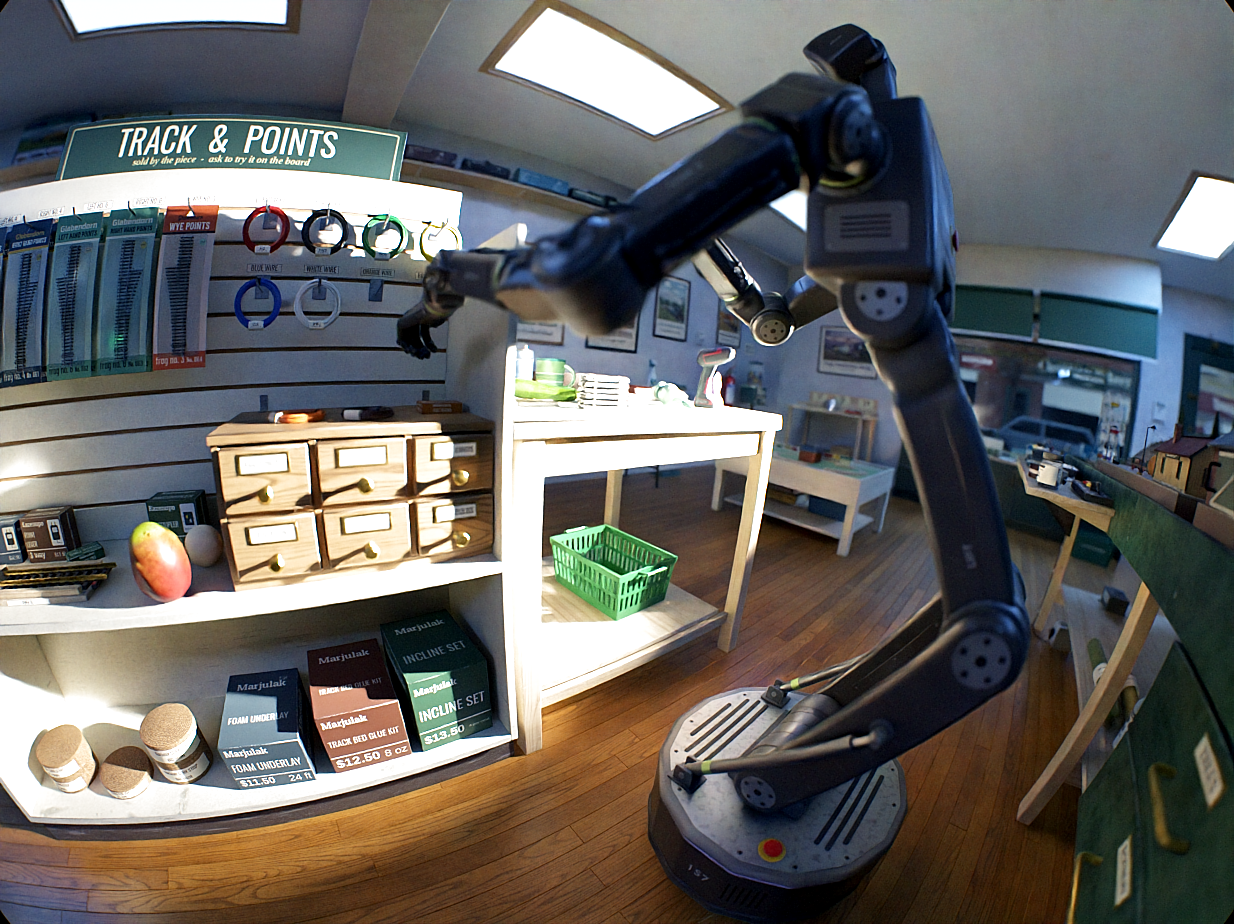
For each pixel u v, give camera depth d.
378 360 0.858
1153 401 1.927
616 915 0.519
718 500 3.086
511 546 0.826
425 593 1.057
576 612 1.329
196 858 0.350
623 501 3.173
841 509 2.675
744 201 0.340
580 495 3.238
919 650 0.580
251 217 0.558
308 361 0.757
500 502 0.743
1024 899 0.329
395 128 2.094
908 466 3.720
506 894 0.540
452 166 2.302
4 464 0.280
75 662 0.416
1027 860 0.418
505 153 2.622
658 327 3.906
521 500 0.780
